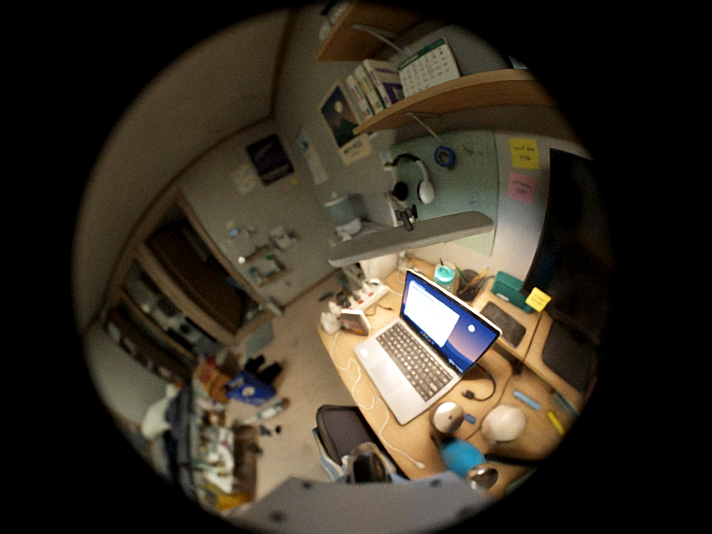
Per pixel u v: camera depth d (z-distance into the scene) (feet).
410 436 0.775
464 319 0.896
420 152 1.195
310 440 2.337
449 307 1.024
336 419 0.945
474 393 0.781
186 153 2.104
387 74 0.530
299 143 3.409
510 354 0.816
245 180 4.086
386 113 0.674
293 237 5.655
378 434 0.892
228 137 2.982
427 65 0.254
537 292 0.516
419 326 1.431
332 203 2.530
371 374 1.371
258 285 5.951
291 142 3.785
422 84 0.398
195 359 5.461
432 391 0.987
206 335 6.577
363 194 2.787
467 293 1.439
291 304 6.991
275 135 3.764
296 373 4.113
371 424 0.994
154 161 1.195
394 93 0.652
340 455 0.588
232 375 4.700
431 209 1.614
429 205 1.602
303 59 0.837
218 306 6.186
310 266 6.747
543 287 0.462
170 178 2.374
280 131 3.760
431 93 0.358
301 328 5.571
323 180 3.877
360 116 1.414
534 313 0.689
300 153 3.856
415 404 0.967
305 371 4.083
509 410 0.349
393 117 0.745
